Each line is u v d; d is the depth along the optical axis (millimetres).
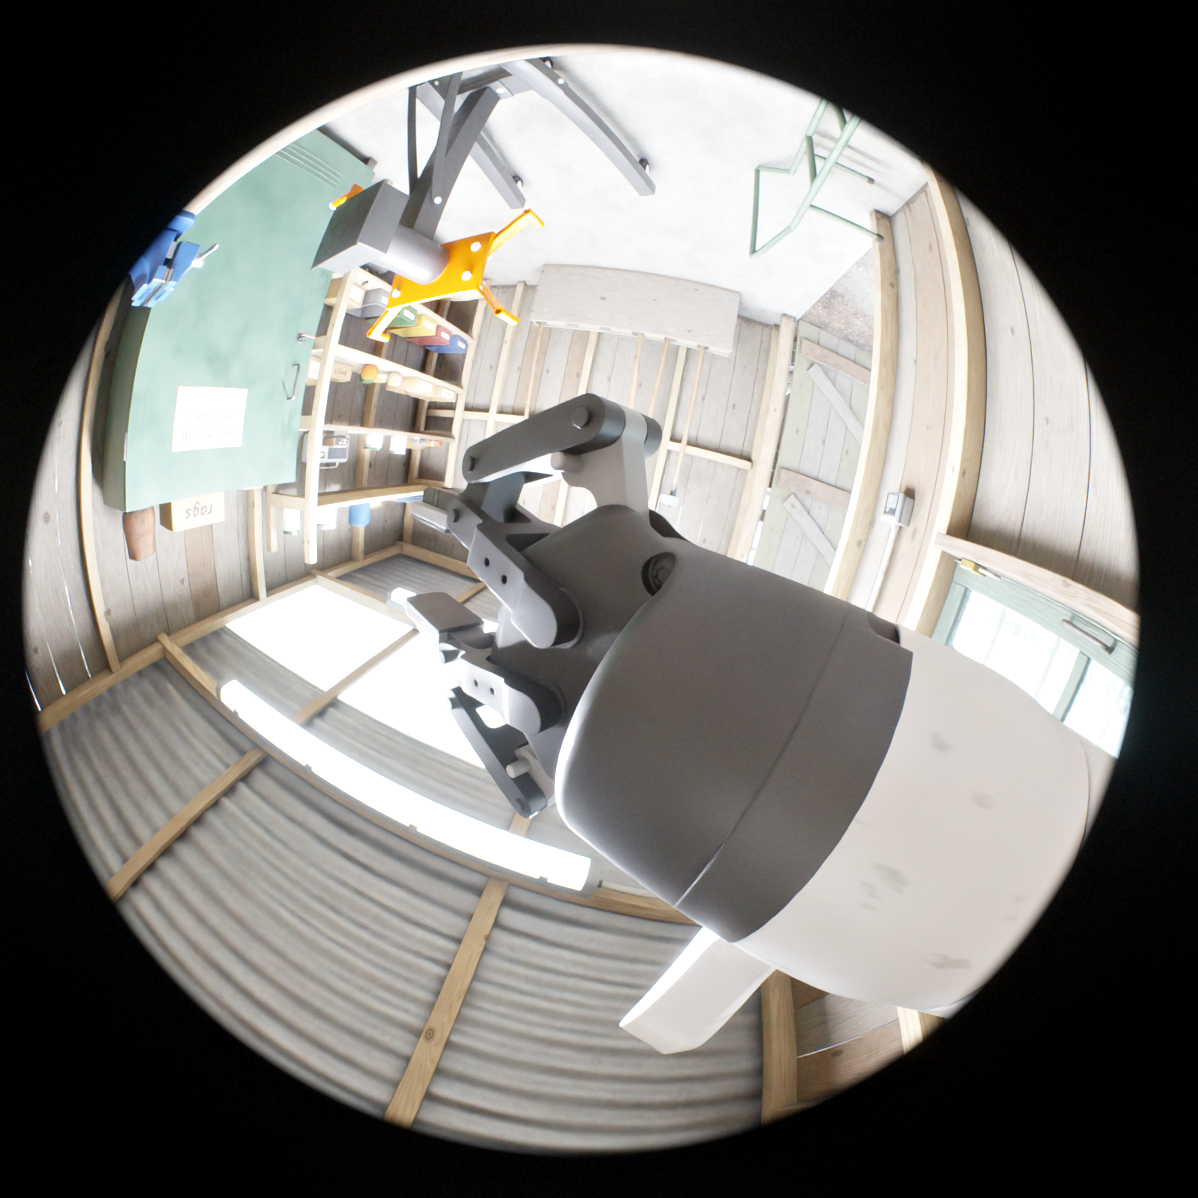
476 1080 279
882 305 673
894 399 771
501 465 102
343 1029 289
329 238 394
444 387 2021
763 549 2095
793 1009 443
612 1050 403
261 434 869
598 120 462
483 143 570
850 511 933
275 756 821
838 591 988
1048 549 281
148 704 697
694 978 55
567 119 511
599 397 77
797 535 2053
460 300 1900
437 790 1013
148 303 182
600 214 1124
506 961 586
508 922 697
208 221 256
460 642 141
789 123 314
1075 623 209
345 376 1400
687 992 52
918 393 651
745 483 2210
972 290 310
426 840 741
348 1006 350
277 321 724
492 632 154
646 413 2200
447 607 164
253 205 348
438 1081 254
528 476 124
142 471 476
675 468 2280
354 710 1182
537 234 1354
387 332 1681
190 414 574
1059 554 255
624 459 84
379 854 740
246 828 608
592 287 1708
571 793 61
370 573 2228
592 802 58
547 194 994
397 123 420
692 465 2255
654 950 683
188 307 392
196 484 678
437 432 2322
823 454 1878
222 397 662
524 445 95
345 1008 341
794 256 1055
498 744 131
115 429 396
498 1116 199
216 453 718
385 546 2502
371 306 1324
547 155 722
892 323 687
